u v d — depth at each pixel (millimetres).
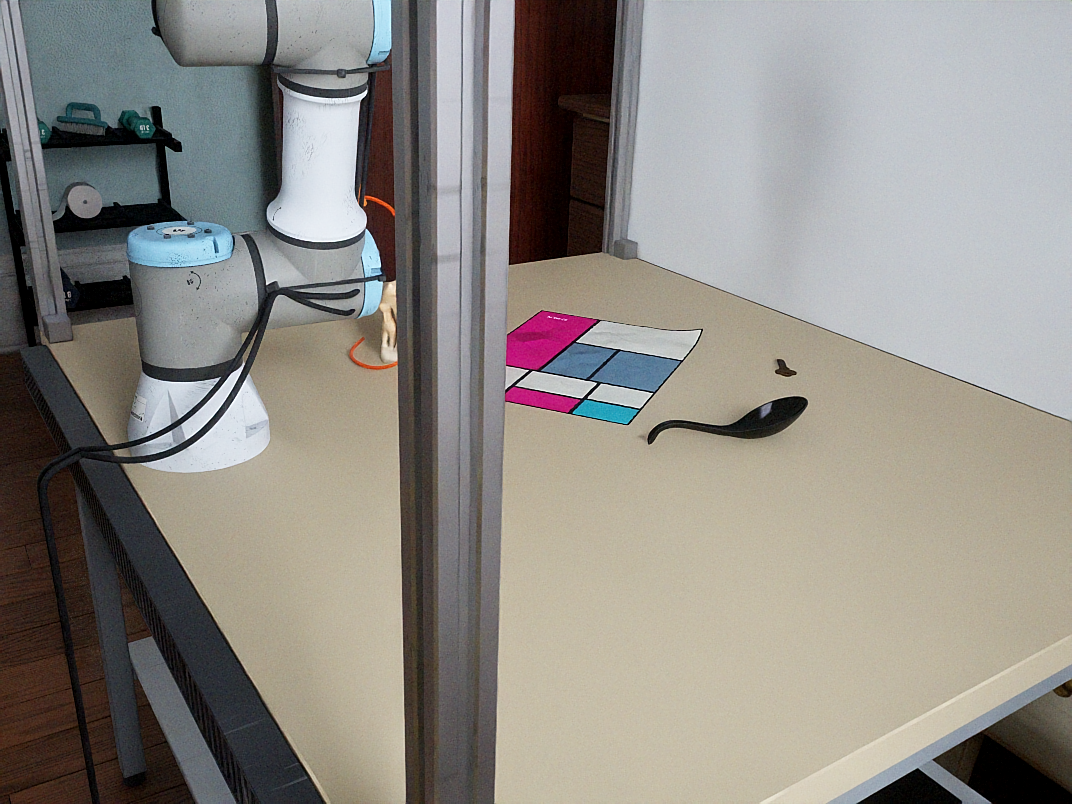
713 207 1497
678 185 1551
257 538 818
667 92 1533
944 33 1136
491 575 397
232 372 930
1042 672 725
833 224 1317
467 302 355
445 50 311
